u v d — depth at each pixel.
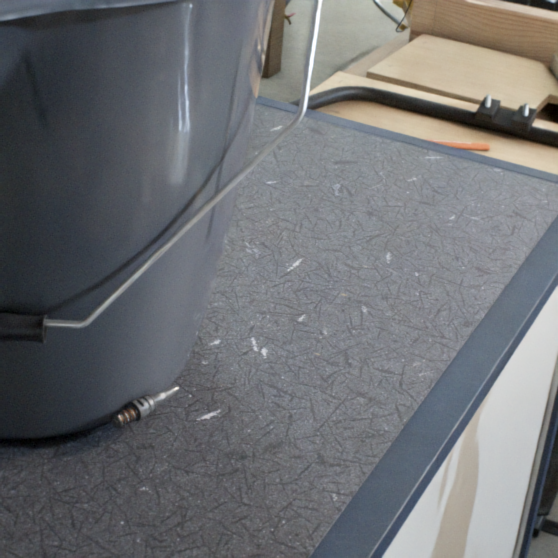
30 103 0.525
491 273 0.880
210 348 0.767
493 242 0.923
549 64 1.719
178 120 0.570
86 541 0.607
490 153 1.427
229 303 0.817
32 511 0.624
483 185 1.011
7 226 0.562
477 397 0.752
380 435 0.701
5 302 0.590
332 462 0.676
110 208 0.575
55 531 0.612
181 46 0.546
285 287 0.841
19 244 0.569
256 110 1.118
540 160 1.420
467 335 0.803
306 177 0.999
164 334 0.660
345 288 0.846
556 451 2.114
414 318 0.817
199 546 0.610
